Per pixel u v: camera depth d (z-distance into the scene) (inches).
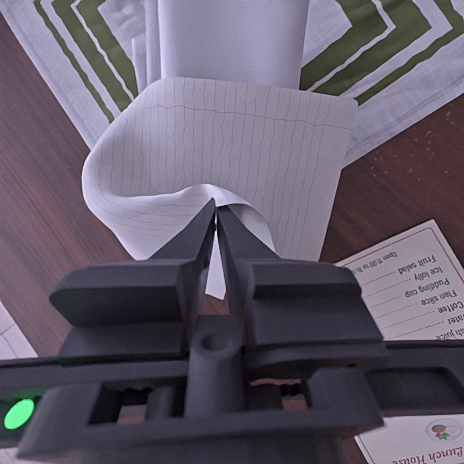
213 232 4.24
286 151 6.13
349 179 7.61
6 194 10.92
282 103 5.72
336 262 7.99
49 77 9.66
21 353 53.21
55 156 10.10
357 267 7.78
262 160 6.23
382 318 7.78
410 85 6.94
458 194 7.01
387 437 8.18
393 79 7.01
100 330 2.24
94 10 8.90
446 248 7.16
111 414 2.16
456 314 7.30
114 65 8.97
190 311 2.87
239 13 5.41
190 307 2.85
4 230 11.19
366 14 7.01
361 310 2.09
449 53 6.68
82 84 9.36
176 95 5.96
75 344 2.13
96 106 9.33
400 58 6.93
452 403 2.38
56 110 9.82
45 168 10.28
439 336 7.47
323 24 7.28
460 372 2.46
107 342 2.16
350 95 7.30
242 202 4.34
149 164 6.77
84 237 10.23
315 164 6.34
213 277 6.78
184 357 2.44
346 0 7.09
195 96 5.86
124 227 5.65
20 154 10.49
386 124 7.17
